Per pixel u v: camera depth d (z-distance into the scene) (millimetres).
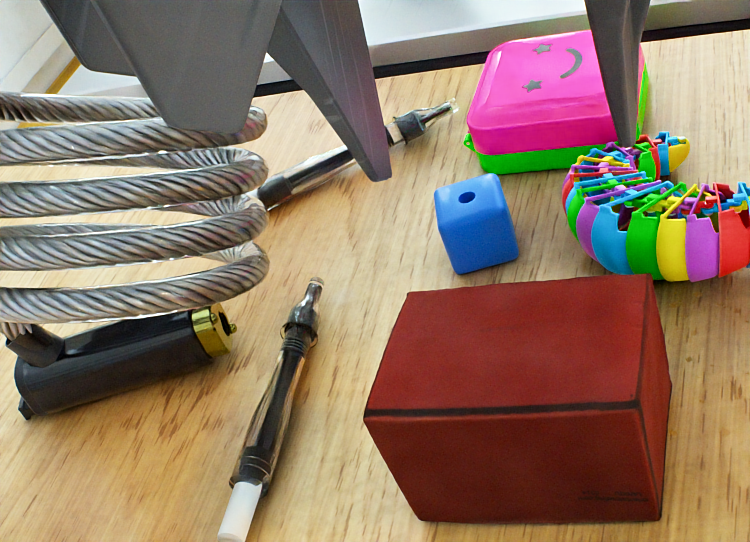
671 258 338
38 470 400
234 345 417
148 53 141
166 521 358
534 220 412
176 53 143
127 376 405
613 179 370
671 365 335
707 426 312
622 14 251
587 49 436
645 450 272
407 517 326
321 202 471
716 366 328
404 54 551
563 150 422
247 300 436
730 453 302
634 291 292
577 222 362
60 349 406
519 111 423
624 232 345
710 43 462
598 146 416
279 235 463
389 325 395
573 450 279
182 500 363
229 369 407
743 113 418
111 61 183
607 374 273
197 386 406
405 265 418
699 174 399
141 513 365
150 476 378
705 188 353
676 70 455
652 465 281
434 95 507
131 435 398
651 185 362
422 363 299
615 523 299
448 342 302
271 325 419
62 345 408
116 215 524
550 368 282
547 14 513
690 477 301
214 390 401
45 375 405
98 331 409
